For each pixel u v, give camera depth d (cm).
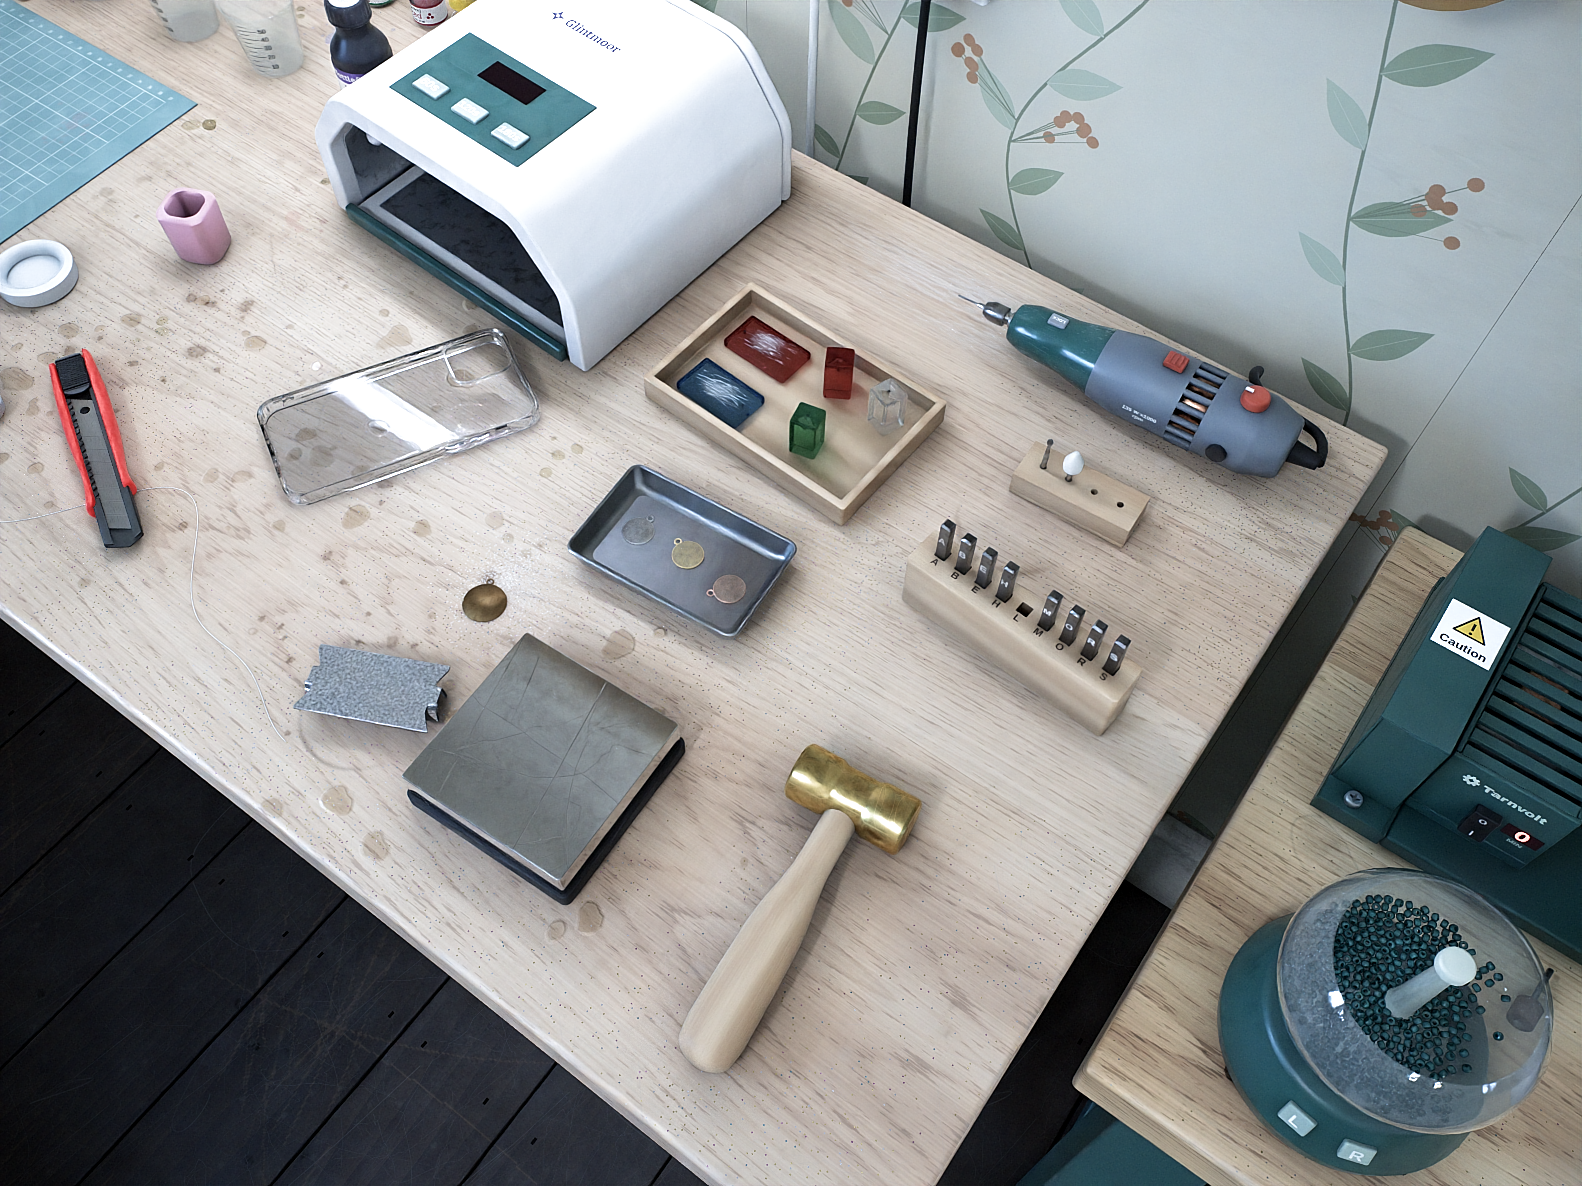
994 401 81.7
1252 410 75.3
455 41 81.4
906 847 66.9
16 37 97.6
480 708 67.2
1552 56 64.7
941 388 82.2
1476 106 68.4
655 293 83.5
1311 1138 62.5
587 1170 133.4
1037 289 86.6
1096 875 66.3
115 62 96.4
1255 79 74.6
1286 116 75.0
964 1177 133.5
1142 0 75.3
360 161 86.7
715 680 71.6
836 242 88.5
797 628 73.3
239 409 80.6
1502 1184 64.0
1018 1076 138.5
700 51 81.4
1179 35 75.5
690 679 71.6
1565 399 77.0
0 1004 141.1
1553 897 69.6
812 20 87.7
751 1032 60.6
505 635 72.8
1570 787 66.0
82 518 76.4
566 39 81.7
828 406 80.7
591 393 81.6
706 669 71.9
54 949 144.1
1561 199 69.2
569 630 73.1
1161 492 78.3
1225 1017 65.8
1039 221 91.3
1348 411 86.8
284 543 75.7
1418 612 79.3
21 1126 135.0
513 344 83.6
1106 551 76.2
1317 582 99.8
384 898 65.2
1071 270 92.6
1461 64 67.4
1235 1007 65.4
